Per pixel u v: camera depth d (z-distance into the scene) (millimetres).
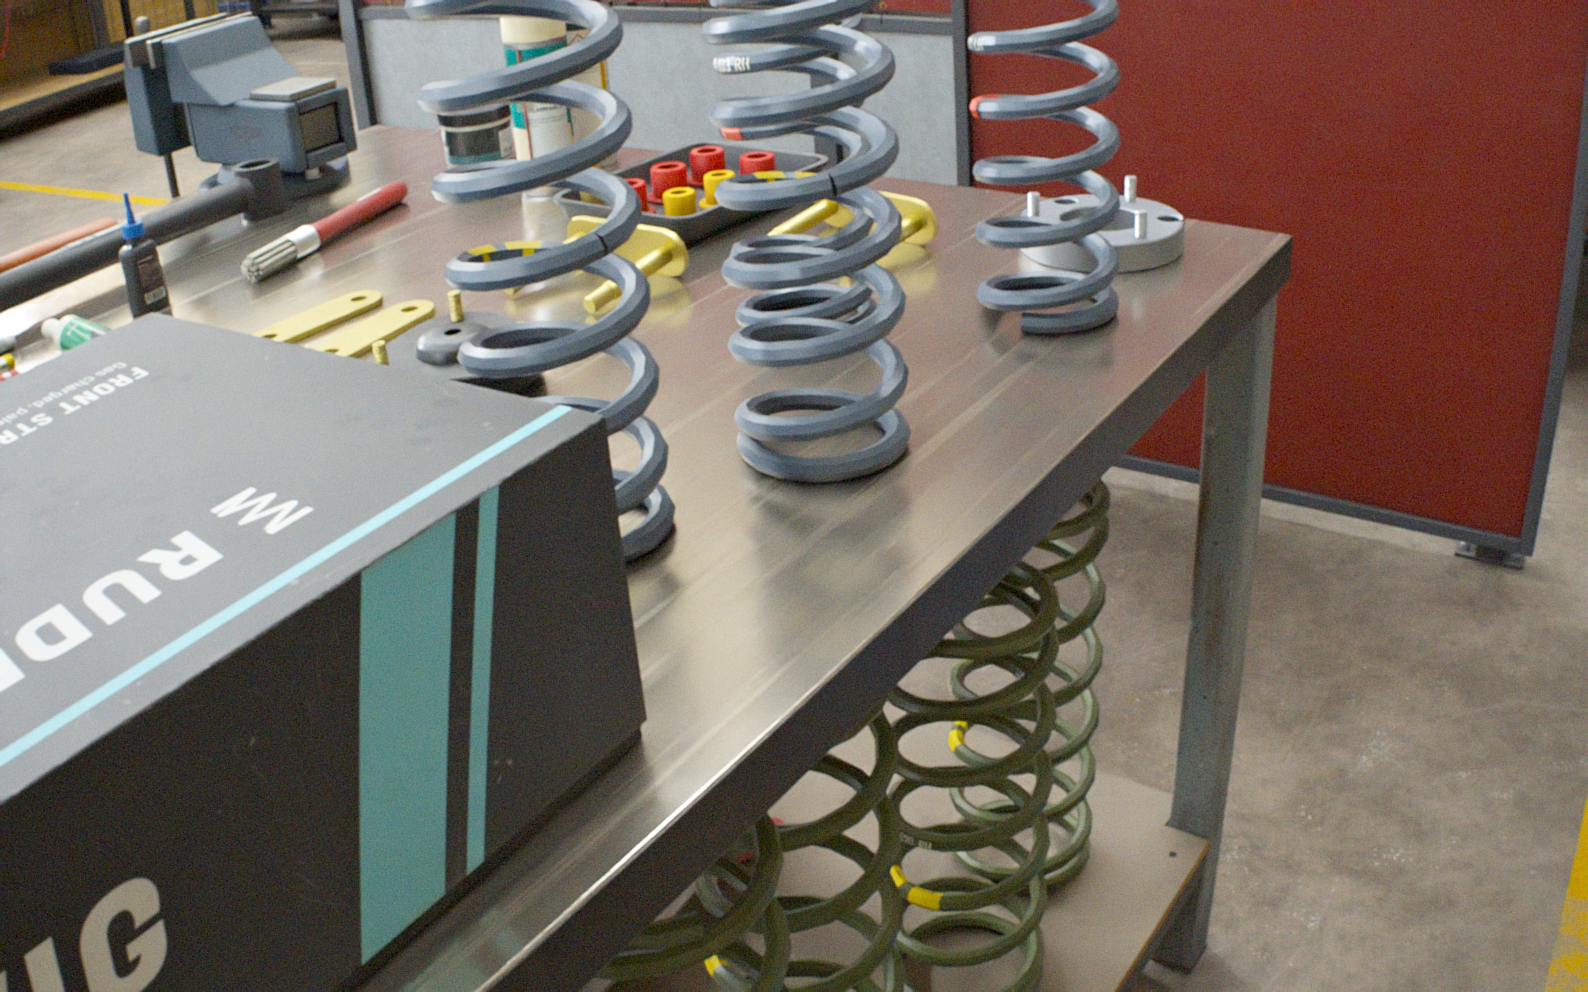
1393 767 1887
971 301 1142
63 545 529
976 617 2303
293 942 502
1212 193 2298
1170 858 1487
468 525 542
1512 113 1972
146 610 483
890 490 875
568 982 583
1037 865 1250
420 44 3177
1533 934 1581
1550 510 2453
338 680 500
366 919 533
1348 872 1720
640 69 2879
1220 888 1722
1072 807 1415
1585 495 2489
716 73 2785
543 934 566
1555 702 1969
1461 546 2354
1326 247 2228
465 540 542
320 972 516
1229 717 1451
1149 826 1535
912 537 825
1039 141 2428
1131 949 1377
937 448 920
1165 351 1033
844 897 1073
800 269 825
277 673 475
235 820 469
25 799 396
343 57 7362
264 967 491
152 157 5734
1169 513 2549
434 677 542
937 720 1300
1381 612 2220
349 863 520
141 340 726
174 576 503
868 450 890
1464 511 2277
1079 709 2071
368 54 3280
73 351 722
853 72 1041
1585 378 2932
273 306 1258
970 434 935
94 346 726
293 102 1525
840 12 763
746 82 2758
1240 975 1591
